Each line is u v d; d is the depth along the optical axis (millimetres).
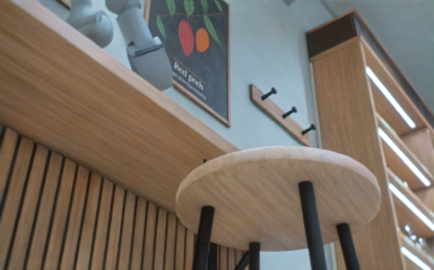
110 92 1044
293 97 2553
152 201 1438
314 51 2917
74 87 1031
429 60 3985
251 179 751
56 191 1202
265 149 735
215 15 2158
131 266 1298
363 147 2435
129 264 1303
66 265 1144
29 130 1157
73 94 1050
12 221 1075
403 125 3380
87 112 1100
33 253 1089
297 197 796
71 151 1228
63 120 1124
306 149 733
